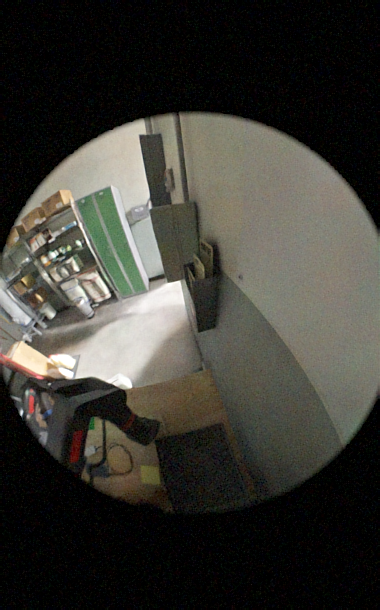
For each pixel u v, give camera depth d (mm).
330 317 56
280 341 129
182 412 424
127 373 1244
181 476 247
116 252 1574
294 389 112
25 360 736
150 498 146
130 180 1162
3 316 1015
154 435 302
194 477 243
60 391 125
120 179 1101
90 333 1688
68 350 1472
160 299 2080
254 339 189
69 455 66
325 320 60
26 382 232
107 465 241
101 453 279
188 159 184
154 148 322
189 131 116
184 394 474
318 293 62
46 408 251
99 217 1153
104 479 198
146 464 276
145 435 266
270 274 104
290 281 83
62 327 1848
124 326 1733
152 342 1511
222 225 182
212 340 528
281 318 104
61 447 64
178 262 354
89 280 1701
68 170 663
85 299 1891
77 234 1399
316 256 56
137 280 2018
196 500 175
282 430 133
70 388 145
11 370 937
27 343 1577
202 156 135
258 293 130
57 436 71
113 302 2177
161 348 1445
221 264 237
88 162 725
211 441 337
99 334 1661
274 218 75
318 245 51
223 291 268
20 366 650
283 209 63
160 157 367
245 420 314
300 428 96
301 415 98
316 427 73
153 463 282
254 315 174
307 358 79
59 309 2149
